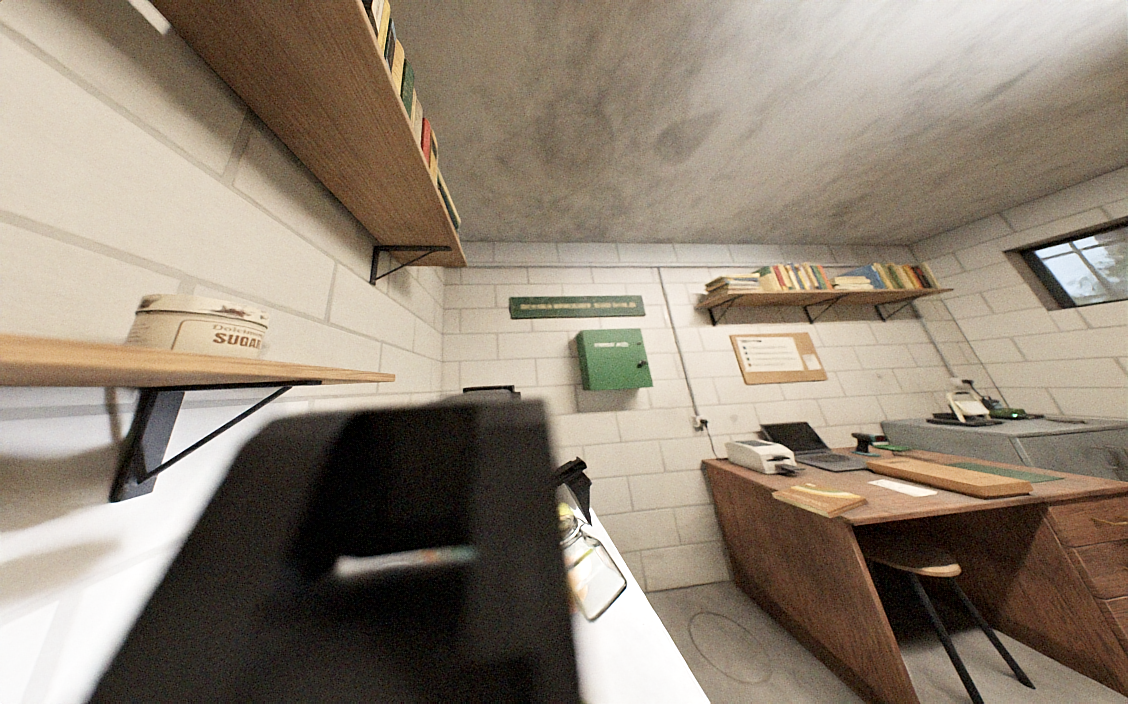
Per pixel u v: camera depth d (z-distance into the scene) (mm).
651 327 1512
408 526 69
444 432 77
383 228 660
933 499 785
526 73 750
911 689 622
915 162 1148
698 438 1335
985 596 895
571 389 1354
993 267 1587
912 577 788
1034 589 807
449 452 76
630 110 867
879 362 1582
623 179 1161
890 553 843
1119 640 695
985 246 1610
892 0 639
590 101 833
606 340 1297
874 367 1568
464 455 75
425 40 669
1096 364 1322
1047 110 940
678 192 1259
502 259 1562
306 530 72
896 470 941
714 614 991
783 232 1663
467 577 61
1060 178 1296
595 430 1300
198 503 52
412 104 499
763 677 777
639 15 643
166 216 293
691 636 911
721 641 889
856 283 1460
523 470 60
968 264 1673
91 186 241
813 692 734
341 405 560
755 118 915
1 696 186
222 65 324
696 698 245
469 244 1575
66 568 216
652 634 309
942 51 748
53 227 220
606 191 1228
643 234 1605
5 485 193
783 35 695
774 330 1584
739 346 1507
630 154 1035
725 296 1361
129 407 257
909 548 861
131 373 152
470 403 79
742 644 875
